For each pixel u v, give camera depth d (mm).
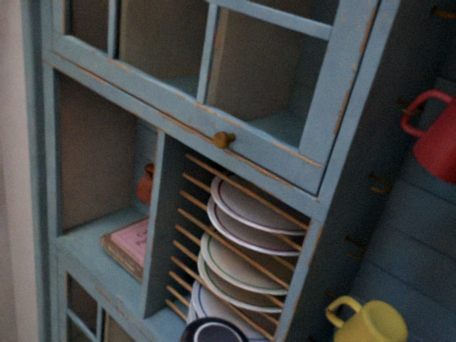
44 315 1352
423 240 775
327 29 515
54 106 1007
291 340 731
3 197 2148
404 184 771
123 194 1344
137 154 1288
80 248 1176
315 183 580
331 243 658
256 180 649
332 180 563
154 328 982
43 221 1188
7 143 1970
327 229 613
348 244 735
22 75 1696
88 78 877
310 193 597
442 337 800
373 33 480
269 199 809
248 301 803
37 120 1041
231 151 670
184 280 1057
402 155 741
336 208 602
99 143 1185
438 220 749
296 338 751
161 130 768
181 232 954
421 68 606
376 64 486
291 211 780
